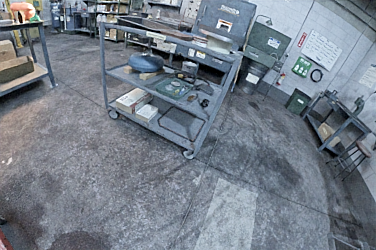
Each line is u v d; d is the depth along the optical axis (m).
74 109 1.182
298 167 1.496
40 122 0.914
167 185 0.947
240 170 1.236
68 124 1.029
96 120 1.180
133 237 0.623
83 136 1.005
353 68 1.963
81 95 1.370
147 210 0.772
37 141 0.785
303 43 2.258
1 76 0.751
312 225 0.902
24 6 0.626
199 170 1.123
